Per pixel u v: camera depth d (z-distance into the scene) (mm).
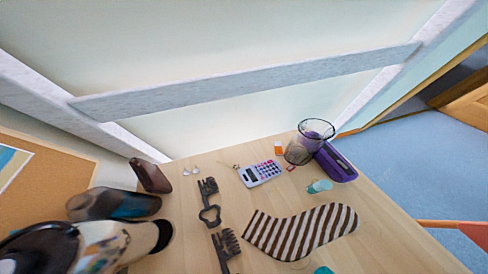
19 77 209
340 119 777
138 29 263
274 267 279
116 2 228
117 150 398
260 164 429
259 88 374
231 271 278
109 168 392
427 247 290
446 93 1400
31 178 224
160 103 323
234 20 295
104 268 158
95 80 315
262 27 323
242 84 346
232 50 347
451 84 1796
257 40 344
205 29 294
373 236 305
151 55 306
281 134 516
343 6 335
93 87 327
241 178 403
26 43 237
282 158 447
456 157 1102
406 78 730
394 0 359
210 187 385
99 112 298
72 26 236
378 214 333
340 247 295
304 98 615
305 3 307
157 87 289
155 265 288
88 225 169
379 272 268
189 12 264
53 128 298
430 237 300
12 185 202
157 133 529
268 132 798
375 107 950
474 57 2302
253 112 593
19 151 222
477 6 333
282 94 548
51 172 251
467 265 701
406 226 315
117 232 182
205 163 446
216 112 525
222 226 329
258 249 299
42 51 251
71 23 233
